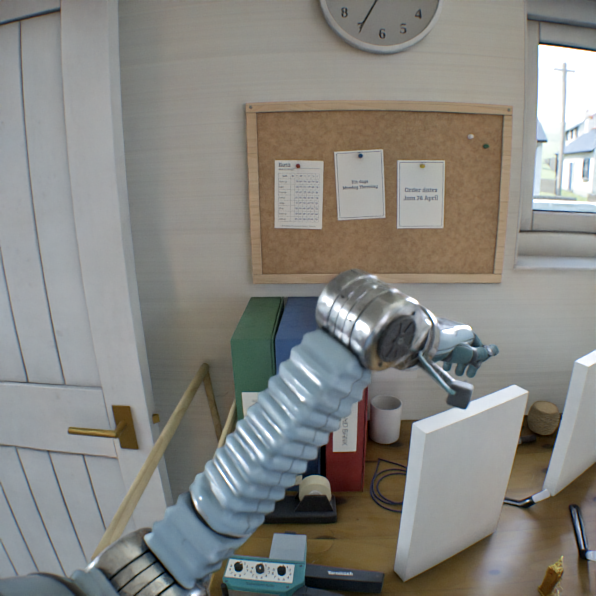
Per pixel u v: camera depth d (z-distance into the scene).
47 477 0.991
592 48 0.946
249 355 0.752
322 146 0.891
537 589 0.568
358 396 0.351
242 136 0.907
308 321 0.823
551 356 1.020
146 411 0.895
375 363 0.334
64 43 0.682
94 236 0.787
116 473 0.968
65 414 0.912
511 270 0.962
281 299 1.011
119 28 0.844
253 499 0.338
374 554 0.677
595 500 0.738
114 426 0.912
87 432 0.858
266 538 0.719
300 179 0.912
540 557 0.630
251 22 0.834
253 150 0.895
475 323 1.005
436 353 0.409
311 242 0.952
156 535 0.337
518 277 0.966
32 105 0.728
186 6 0.827
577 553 0.623
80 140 0.734
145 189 0.950
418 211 0.919
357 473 0.817
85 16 0.666
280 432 0.333
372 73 0.855
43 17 0.677
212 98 0.885
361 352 0.325
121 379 0.875
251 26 0.836
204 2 0.824
